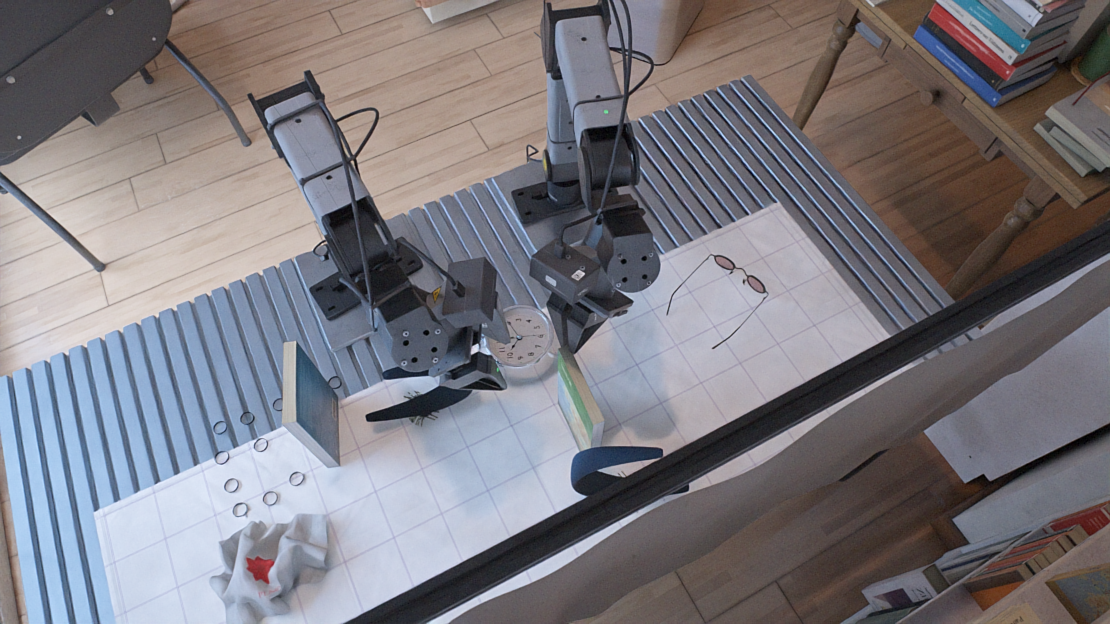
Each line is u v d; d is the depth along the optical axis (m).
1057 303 0.578
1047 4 1.198
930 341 0.485
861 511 1.734
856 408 0.505
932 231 2.129
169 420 1.109
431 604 0.407
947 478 1.770
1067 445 1.706
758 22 2.575
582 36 0.847
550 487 1.054
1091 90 1.303
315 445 0.976
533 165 1.333
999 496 1.514
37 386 1.139
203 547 1.016
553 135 1.085
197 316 1.212
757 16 2.591
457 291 0.724
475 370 0.801
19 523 1.033
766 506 0.829
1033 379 1.426
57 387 1.138
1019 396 1.480
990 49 1.331
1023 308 1.375
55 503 1.048
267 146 2.311
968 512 1.586
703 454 0.453
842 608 1.628
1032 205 1.448
